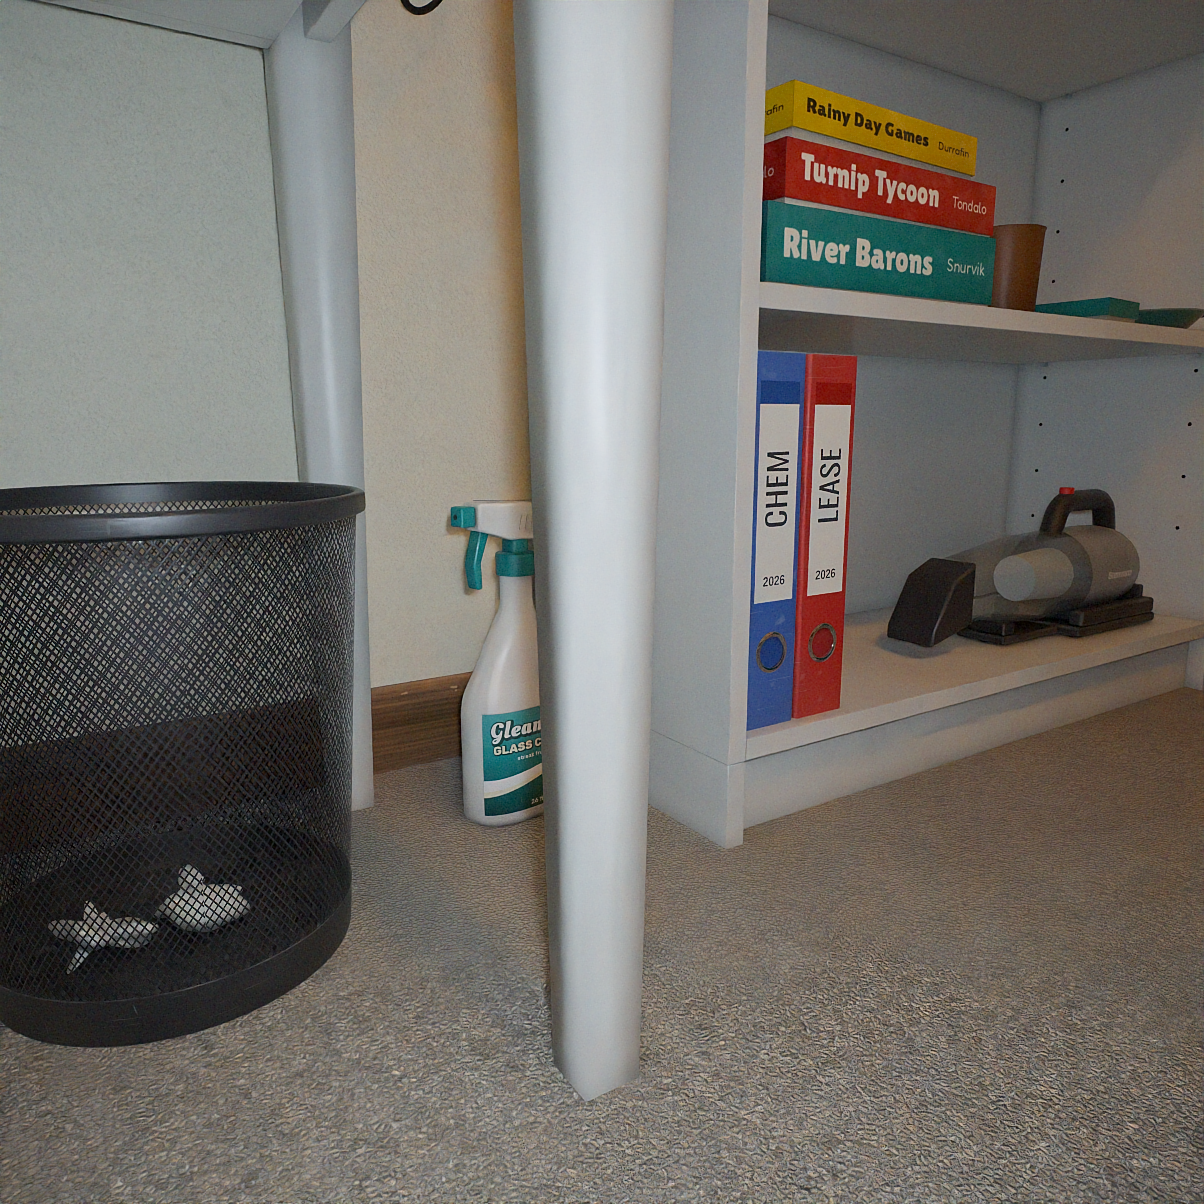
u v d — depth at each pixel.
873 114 0.719
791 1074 0.463
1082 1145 0.417
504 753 0.734
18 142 0.648
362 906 0.626
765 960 0.561
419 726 0.880
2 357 0.662
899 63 1.061
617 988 0.443
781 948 0.574
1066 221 1.203
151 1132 0.426
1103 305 0.911
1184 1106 0.440
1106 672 1.027
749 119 0.609
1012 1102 0.443
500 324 0.873
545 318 0.387
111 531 0.415
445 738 0.897
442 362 0.847
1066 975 0.545
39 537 0.409
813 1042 0.487
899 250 0.734
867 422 1.127
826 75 1.003
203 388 0.739
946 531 1.248
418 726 0.879
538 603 0.424
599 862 0.423
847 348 1.001
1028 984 0.537
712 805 0.716
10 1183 0.398
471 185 0.835
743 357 0.639
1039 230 0.880
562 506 0.394
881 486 1.160
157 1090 0.453
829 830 0.741
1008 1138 0.421
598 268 0.368
